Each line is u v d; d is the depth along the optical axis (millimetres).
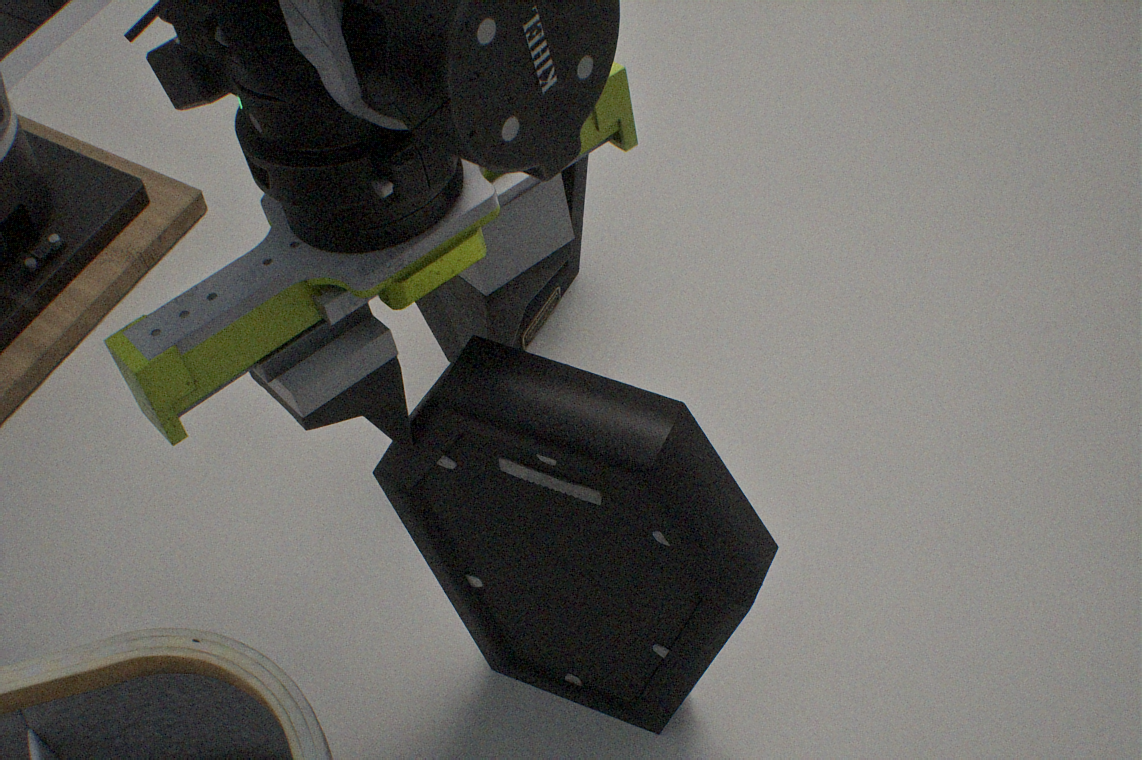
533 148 365
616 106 484
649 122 847
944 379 731
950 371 734
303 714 526
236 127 427
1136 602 654
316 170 408
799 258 781
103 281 783
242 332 440
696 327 759
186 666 549
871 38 878
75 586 696
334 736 644
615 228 802
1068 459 700
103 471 733
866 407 724
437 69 332
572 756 632
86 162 815
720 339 754
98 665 542
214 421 746
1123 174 803
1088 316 748
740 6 902
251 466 729
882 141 828
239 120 429
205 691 572
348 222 428
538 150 367
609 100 481
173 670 553
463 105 339
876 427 717
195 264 808
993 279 765
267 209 460
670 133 841
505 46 341
